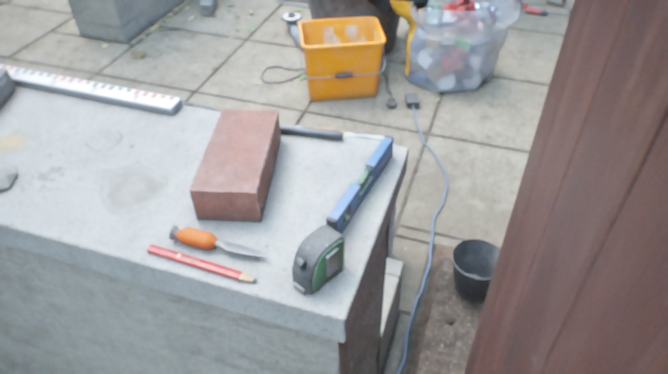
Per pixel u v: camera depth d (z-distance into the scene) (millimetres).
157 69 2884
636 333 167
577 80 392
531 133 2402
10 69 1132
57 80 1095
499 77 2780
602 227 235
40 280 982
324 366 841
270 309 718
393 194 869
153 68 2892
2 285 1060
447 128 2439
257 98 2652
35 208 836
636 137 213
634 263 183
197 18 3362
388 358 1575
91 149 949
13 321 1174
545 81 2737
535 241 431
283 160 918
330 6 2693
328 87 2568
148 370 1095
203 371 1008
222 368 974
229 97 2665
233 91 2704
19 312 1121
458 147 2332
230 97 2664
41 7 3522
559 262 314
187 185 873
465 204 2063
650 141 196
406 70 2713
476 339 854
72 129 996
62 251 805
